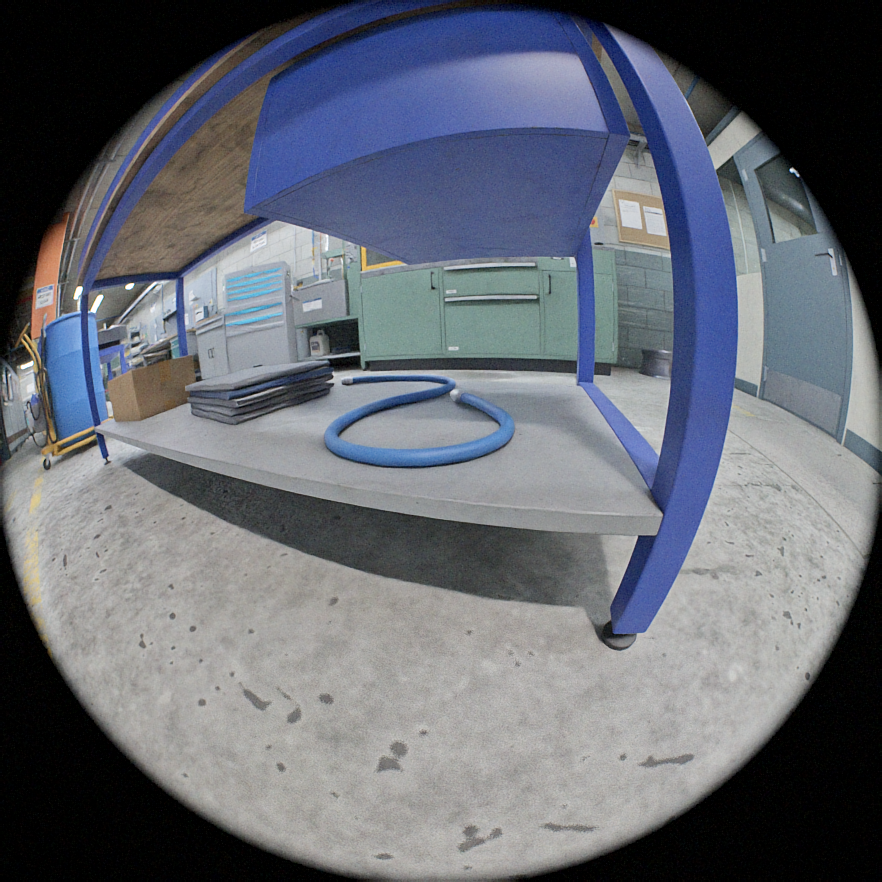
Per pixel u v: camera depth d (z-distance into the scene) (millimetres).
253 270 2073
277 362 2359
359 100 179
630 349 2449
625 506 202
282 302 2193
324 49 134
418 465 286
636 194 1836
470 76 144
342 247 2791
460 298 2069
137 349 4999
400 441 360
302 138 211
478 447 296
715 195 93
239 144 349
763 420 928
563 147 185
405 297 2211
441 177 275
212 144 300
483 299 2051
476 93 154
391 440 365
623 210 1961
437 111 173
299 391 604
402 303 2235
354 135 201
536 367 2153
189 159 306
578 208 336
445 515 239
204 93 130
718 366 138
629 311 2331
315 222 370
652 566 198
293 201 280
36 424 577
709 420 152
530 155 212
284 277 2179
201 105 143
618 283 2274
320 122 198
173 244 707
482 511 228
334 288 2459
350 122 194
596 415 429
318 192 273
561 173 241
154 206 404
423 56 136
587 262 599
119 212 276
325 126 200
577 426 383
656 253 2022
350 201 319
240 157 402
